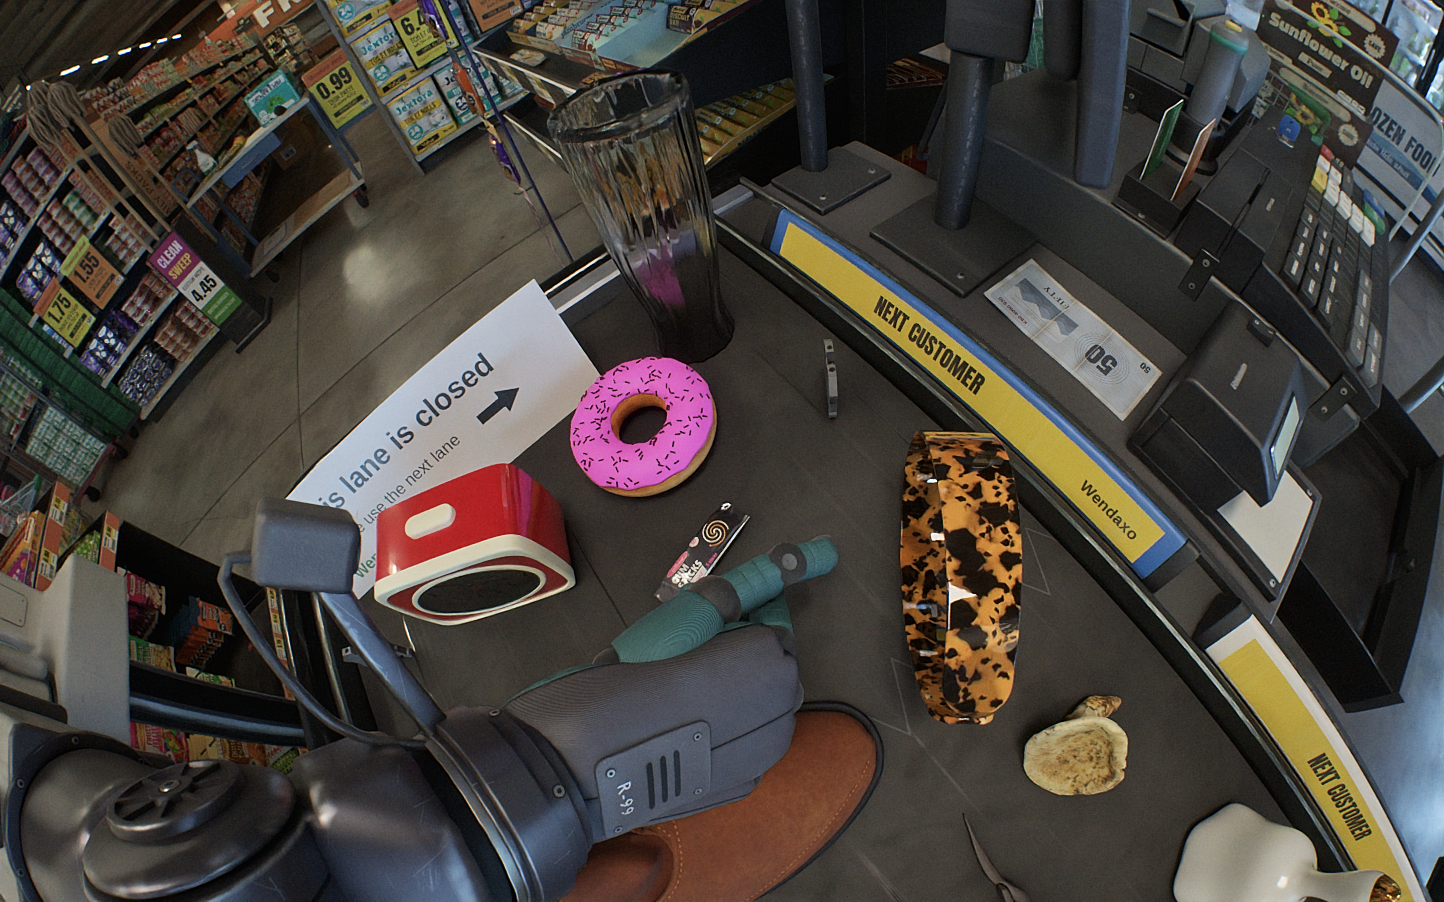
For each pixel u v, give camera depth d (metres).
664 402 0.353
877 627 0.284
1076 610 0.263
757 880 0.183
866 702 0.265
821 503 0.326
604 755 0.129
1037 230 0.398
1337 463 0.379
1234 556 0.245
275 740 0.678
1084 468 0.265
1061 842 0.203
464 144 2.709
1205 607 0.232
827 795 0.205
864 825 0.232
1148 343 0.336
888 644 0.278
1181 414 0.243
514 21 0.706
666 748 0.141
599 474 0.329
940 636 0.254
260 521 0.082
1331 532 0.349
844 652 0.280
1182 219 0.296
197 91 2.758
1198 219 0.256
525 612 0.323
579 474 0.367
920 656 0.240
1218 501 0.243
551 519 0.309
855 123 0.597
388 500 0.339
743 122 0.579
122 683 0.272
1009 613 0.174
